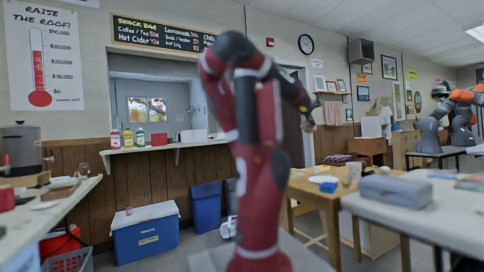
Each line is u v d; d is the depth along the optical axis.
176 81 5.547
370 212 0.665
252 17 2.741
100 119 1.843
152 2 2.106
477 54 5.483
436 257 0.675
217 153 2.406
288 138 3.629
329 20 3.193
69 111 1.735
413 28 3.671
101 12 1.878
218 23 2.480
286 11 2.867
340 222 1.730
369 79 4.168
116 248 1.595
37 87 1.637
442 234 0.506
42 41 1.664
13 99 1.565
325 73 3.468
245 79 0.571
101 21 1.875
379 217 0.641
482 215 0.564
